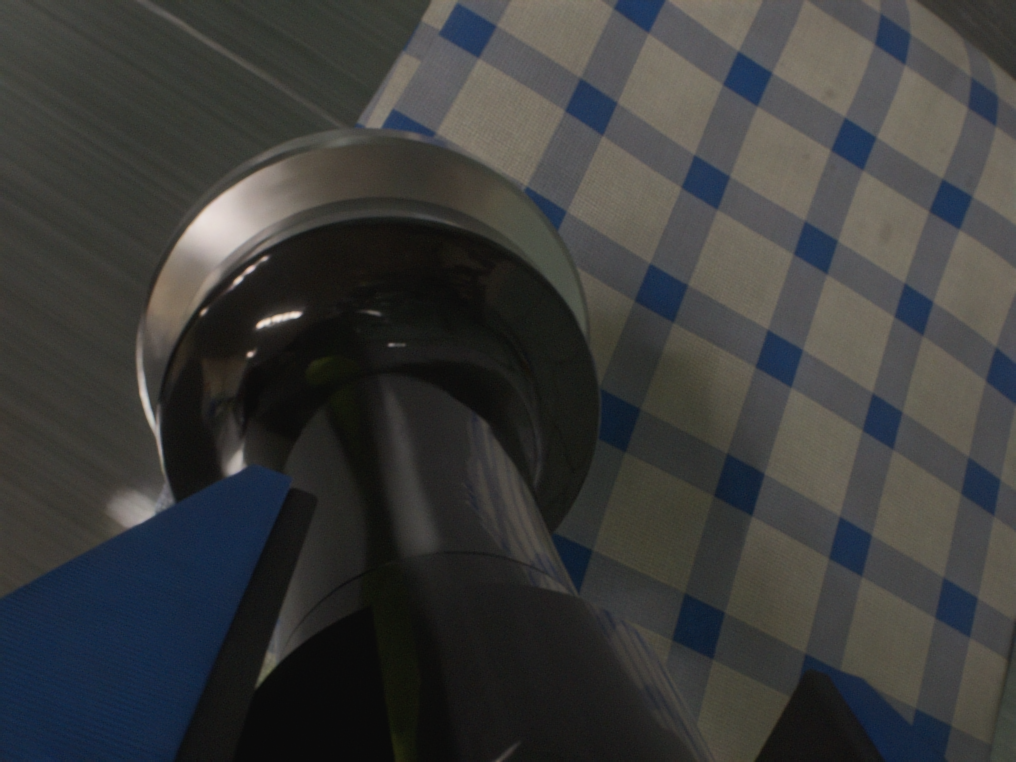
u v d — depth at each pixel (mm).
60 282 172
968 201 235
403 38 204
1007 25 277
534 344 110
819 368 219
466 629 58
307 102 193
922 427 226
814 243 224
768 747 72
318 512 82
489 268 106
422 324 103
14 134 173
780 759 70
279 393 100
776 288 218
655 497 199
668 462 201
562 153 203
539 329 110
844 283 226
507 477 87
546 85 205
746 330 213
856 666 208
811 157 227
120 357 174
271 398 101
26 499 164
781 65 224
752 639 201
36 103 176
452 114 196
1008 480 235
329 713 55
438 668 56
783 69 224
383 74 201
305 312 102
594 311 201
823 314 222
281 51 193
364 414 91
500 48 203
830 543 212
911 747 63
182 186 183
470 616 59
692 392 206
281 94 193
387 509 77
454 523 75
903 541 218
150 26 186
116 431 172
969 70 238
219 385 105
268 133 191
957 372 233
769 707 199
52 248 173
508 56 203
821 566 210
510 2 206
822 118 227
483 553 72
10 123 173
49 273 172
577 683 56
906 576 217
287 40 194
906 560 218
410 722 52
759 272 218
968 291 236
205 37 188
